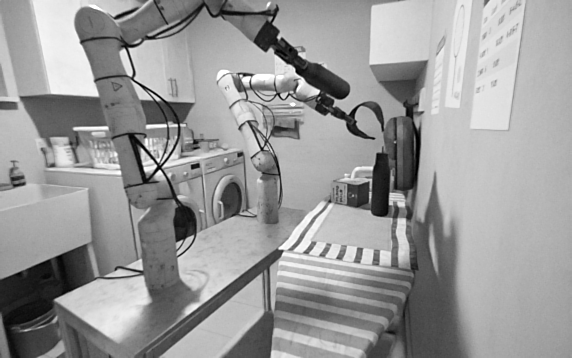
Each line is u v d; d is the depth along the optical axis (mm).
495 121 459
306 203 2838
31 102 1932
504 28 444
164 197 775
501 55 450
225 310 1923
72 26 1853
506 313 381
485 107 513
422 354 1090
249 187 3032
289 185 2862
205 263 935
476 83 579
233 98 1257
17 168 1819
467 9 692
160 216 780
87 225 1742
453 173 746
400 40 1499
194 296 762
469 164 601
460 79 722
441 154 937
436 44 1211
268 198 1246
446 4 1015
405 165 1636
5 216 1356
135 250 1754
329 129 2598
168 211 792
